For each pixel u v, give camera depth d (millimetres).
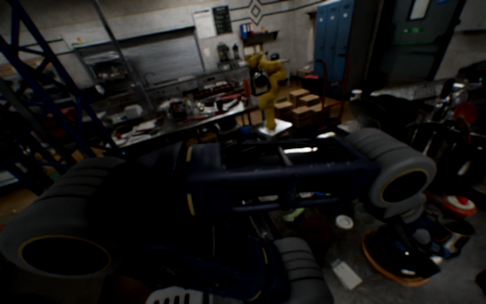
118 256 164
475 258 603
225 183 150
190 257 201
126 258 169
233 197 176
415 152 169
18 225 130
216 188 153
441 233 604
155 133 1888
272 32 4910
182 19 4127
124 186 148
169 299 475
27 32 3565
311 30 4641
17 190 3135
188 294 475
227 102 2383
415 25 2882
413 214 222
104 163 191
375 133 203
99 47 4012
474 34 2306
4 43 177
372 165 167
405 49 3106
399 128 1077
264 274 267
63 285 1101
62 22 3665
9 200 2916
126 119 2461
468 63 2434
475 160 765
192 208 156
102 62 3846
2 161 242
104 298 1470
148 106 2275
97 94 4038
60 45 3811
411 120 1167
